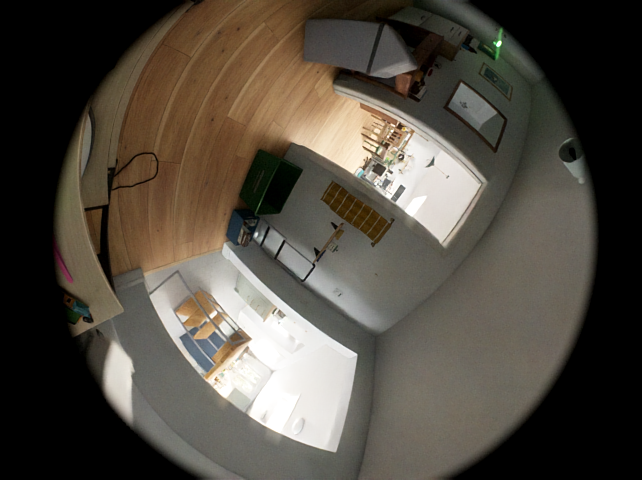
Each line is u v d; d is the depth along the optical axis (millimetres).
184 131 455
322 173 1312
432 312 1021
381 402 659
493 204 816
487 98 513
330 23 297
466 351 482
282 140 1194
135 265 490
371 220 1172
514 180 632
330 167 1258
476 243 952
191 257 1042
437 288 1163
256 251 1666
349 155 3012
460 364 451
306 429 765
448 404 293
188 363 411
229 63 345
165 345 384
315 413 975
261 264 1540
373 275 1359
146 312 413
